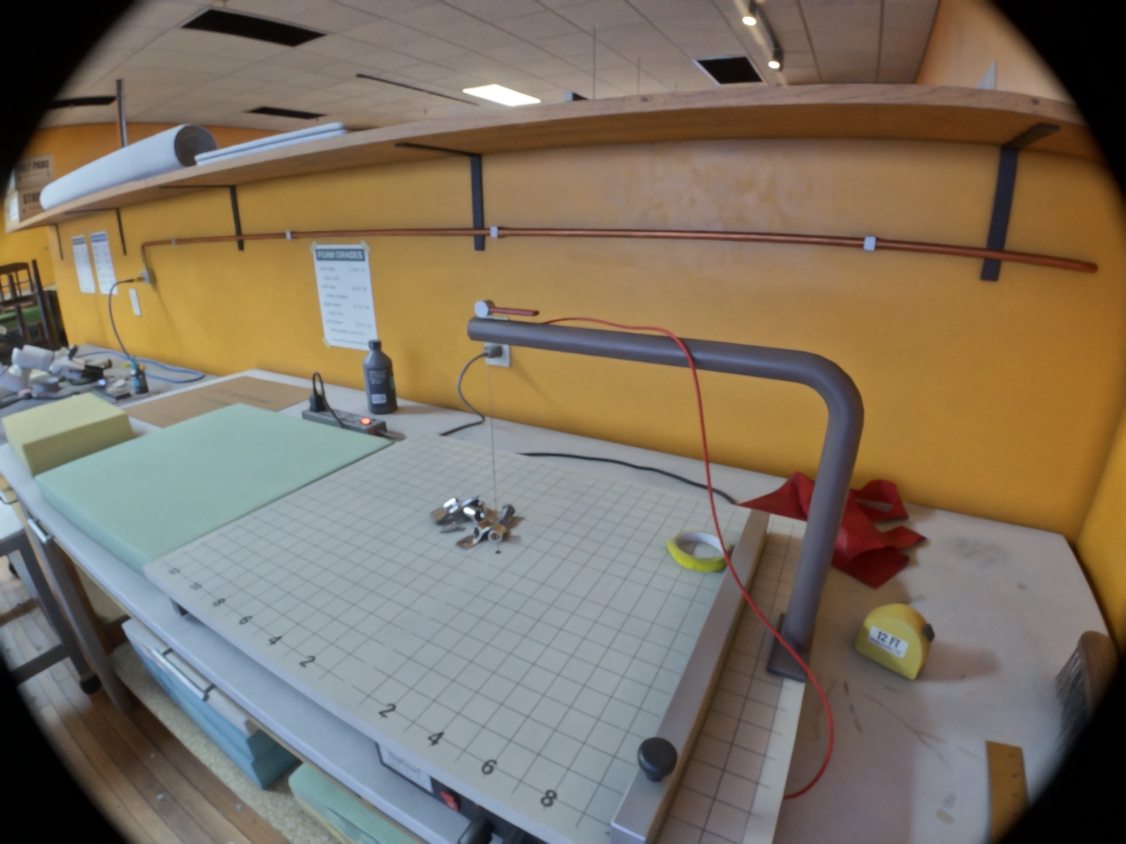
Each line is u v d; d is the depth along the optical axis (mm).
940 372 795
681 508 719
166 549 648
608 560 608
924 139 695
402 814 398
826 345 869
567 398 1155
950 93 484
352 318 1402
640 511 712
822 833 375
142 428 1192
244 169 1114
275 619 507
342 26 4013
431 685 438
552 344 478
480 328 512
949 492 843
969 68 2111
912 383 821
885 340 821
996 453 788
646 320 1009
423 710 414
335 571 584
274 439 1006
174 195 1638
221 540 635
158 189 1372
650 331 1012
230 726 1009
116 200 1554
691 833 320
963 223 714
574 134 825
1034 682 492
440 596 548
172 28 3470
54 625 1271
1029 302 702
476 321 516
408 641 487
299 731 466
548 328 480
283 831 959
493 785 354
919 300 778
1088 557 702
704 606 534
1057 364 706
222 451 950
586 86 6320
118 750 1223
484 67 5459
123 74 4284
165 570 571
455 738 390
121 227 1919
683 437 1052
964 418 797
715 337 956
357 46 4554
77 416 1055
